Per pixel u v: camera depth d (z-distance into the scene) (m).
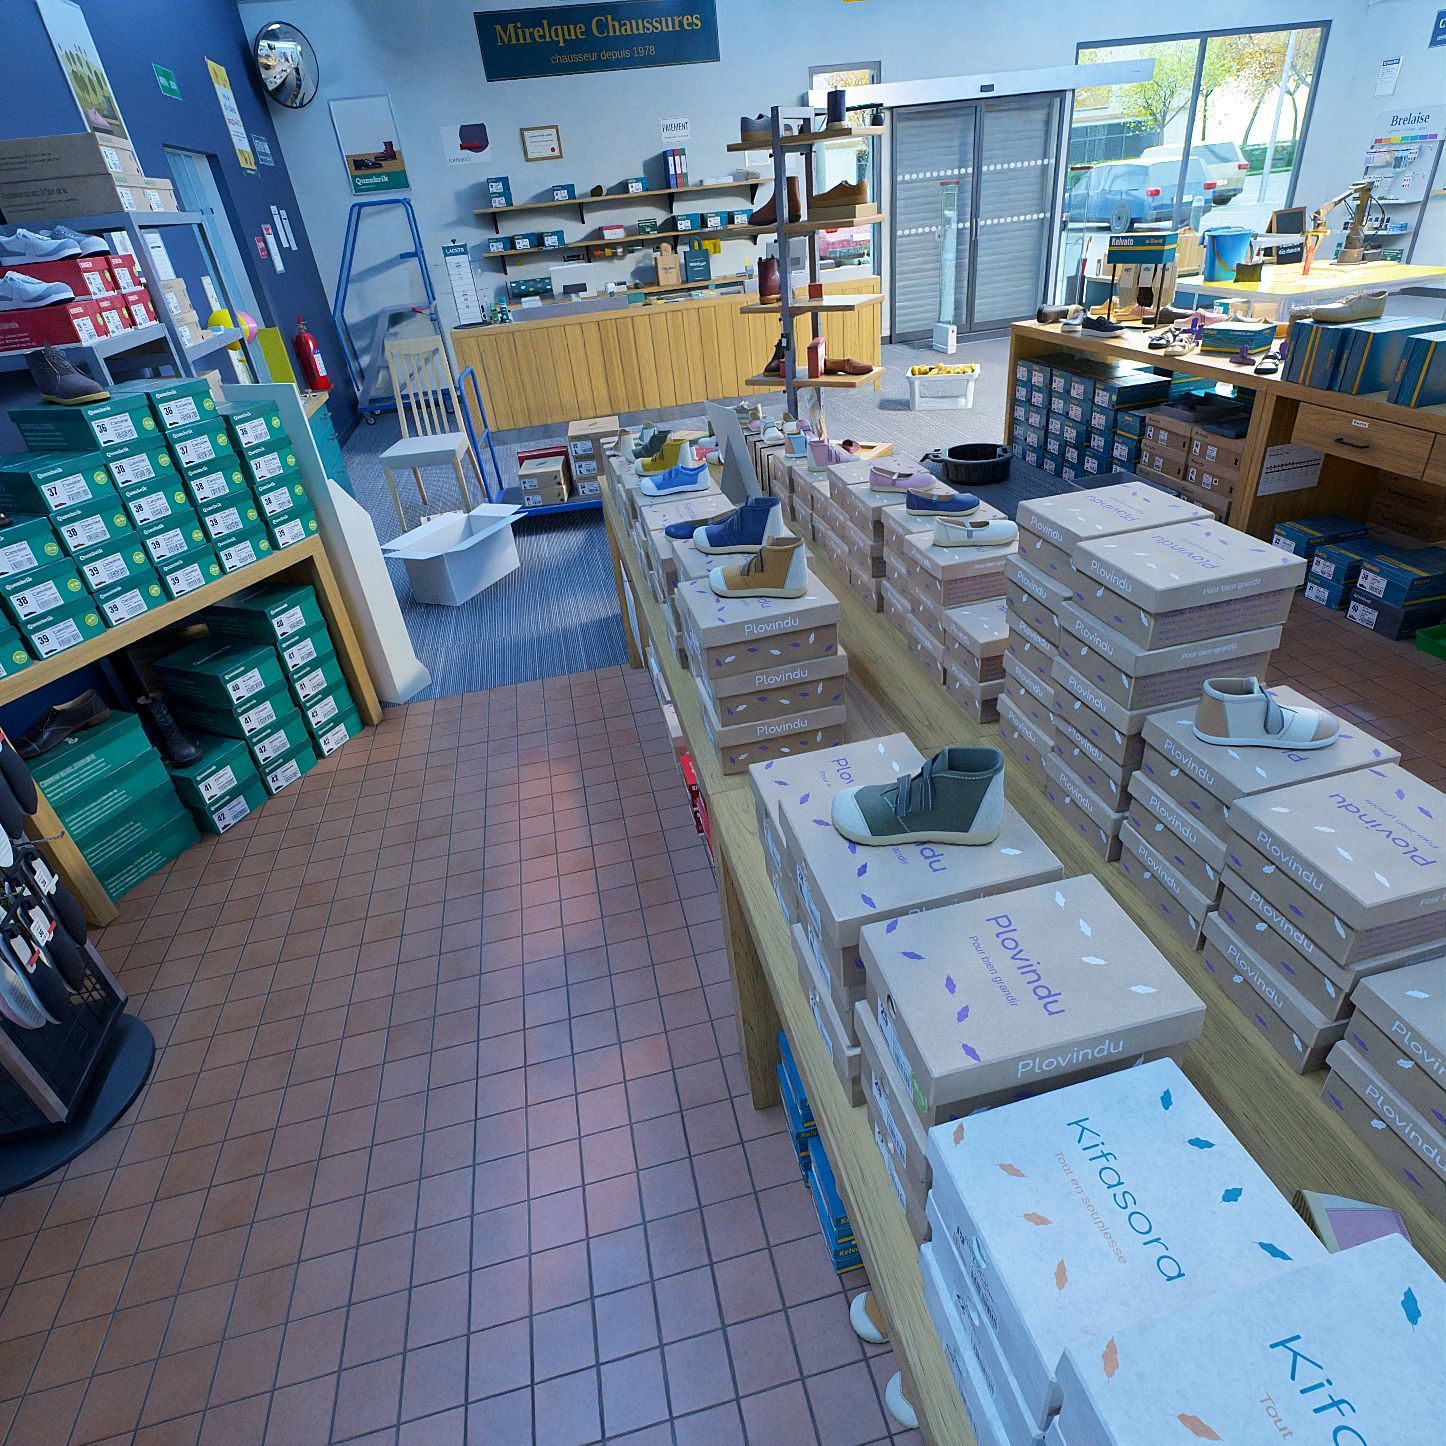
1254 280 5.289
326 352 8.010
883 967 0.737
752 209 8.610
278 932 2.452
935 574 1.593
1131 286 4.788
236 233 6.223
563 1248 1.634
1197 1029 0.685
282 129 7.764
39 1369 1.540
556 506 5.161
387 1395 1.455
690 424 7.367
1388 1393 0.414
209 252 4.019
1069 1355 0.439
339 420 7.988
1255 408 3.654
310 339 6.924
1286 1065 0.942
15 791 1.762
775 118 3.810
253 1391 1.479
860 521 1.974
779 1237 1.614
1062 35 8.737
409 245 8.407
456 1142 1.842
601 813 2.788
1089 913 0.767
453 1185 1.761
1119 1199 0.586
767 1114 1.830
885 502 1.889
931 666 1.726
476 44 7.766
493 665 3.778
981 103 8.822
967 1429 0.698
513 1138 1.838
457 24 7.669
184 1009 2.237
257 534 2.836
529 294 8.716
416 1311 1.564
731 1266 1.579
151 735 3.444
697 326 7.217
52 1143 1.902
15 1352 1.568
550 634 3.997
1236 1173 0.593
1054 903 0.782
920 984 0.718
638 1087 1.915
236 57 6.960
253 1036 2.140
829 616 1.388
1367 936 0.824
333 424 7.733
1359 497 3.886
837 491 2.136
